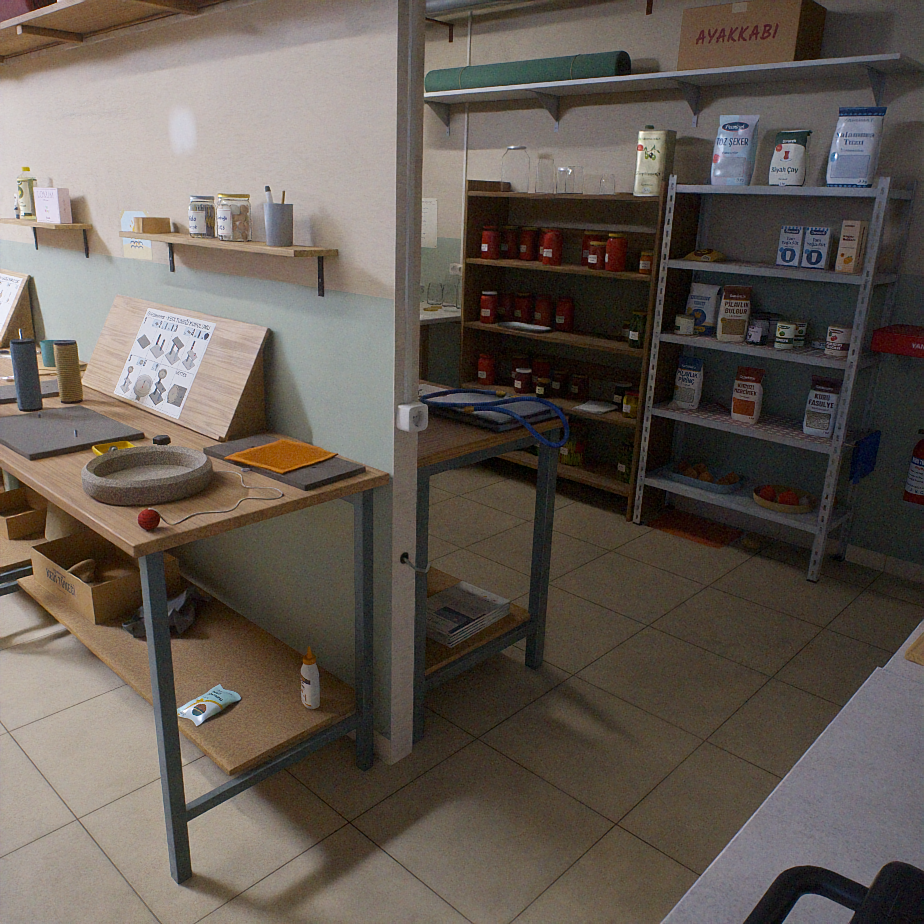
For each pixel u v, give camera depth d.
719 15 3.259
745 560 3.622
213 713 2.092
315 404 2.136
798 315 3.587
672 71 3.431
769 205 3.577
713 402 3.940
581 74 3.854
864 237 3.186
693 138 3.753
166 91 2.332
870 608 3.217
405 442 1.976
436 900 1.806
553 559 3.567
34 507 3.387
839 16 3.232
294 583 2.391
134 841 1.940
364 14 1.726
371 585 2.051
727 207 3.709
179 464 1.933
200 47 2.170
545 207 4.403
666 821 2.063
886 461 3.455
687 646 2.895
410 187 1.785
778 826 0.851
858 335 3.099
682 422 4.087
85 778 2.142
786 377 3.681
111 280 2.827
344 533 2.164
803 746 2.371
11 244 3.423
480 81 4.252
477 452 2.236
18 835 1.943
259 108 2.045
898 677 1.134
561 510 4.140
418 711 2.301
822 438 3.377
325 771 2.202
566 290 4.419
